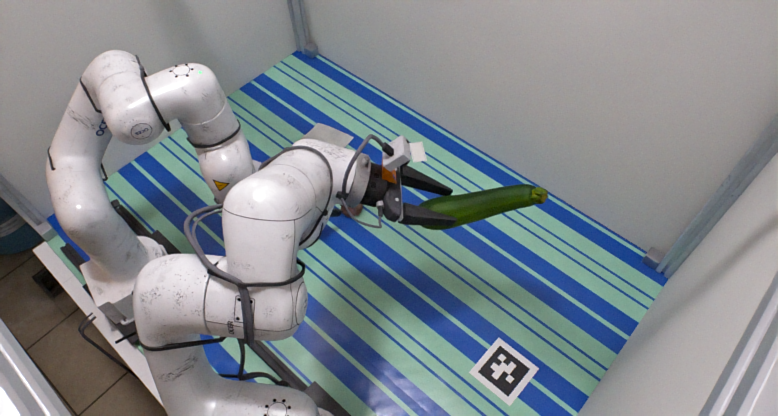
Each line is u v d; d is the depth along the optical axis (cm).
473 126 120.4
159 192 119.6
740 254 45.9
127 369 114.5
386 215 73.8
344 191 69.8
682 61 77.1
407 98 130.9
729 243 56.9
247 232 47.6
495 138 117.8
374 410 91.3
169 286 50.3
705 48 73.6
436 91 121.4
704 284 54.0
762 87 71.6
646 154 92.3
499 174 120.1
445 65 113.6
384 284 105.1
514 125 110.9
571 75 92.6
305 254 109.4
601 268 105.9
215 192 85.4
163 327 51.5
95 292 94.2
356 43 130.6
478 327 99.5
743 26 68.4
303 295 52.3
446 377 94.3
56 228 114.7
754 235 45.6
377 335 99.1
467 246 109.6
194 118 77.1
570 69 91.9
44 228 111.4
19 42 92.6
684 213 94.8
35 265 196.6
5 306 187.2
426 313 101.4
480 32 100.7
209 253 110.1
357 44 130.6
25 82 97.1
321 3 129.8
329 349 97.8
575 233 110.7
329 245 110.5
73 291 106.1
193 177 121.8
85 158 86.2
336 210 106.3
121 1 102.3
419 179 78.8
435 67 116.2
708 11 70.2
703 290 51.9
